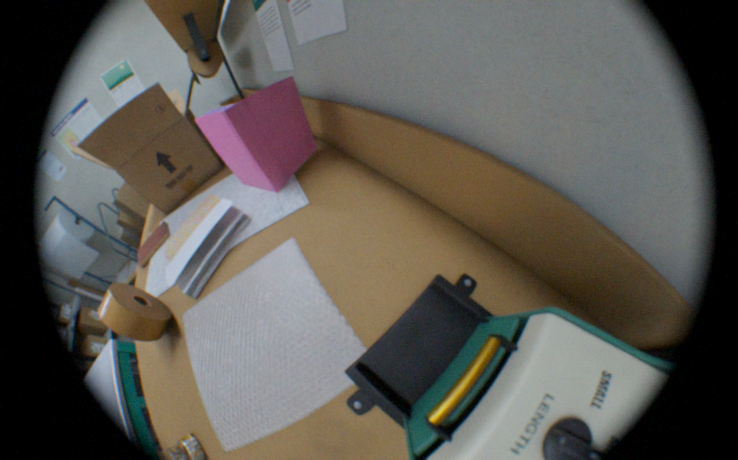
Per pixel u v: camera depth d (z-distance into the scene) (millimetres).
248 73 745
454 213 293
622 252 92
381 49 208
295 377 160
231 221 300
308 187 382
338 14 196
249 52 546
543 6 60
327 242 291
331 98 382
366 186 368
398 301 224
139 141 233
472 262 247
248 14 342
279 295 235
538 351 70
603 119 80
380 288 237
